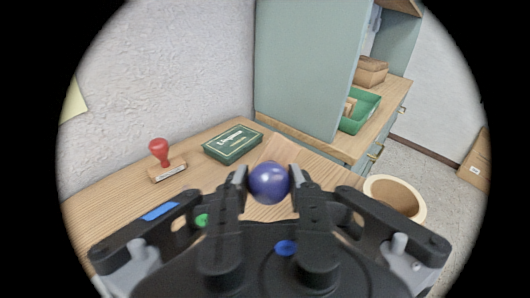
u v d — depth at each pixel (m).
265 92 0.486
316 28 0.329
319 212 0.073
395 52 1.017
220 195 0.096
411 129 2.045
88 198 0.269
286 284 0.050
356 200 0.090
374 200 0.089
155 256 0.066
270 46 0.411
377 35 1.034
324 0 0.295
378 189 0.302
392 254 0.066
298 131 0.472
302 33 0.351
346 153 0.414
